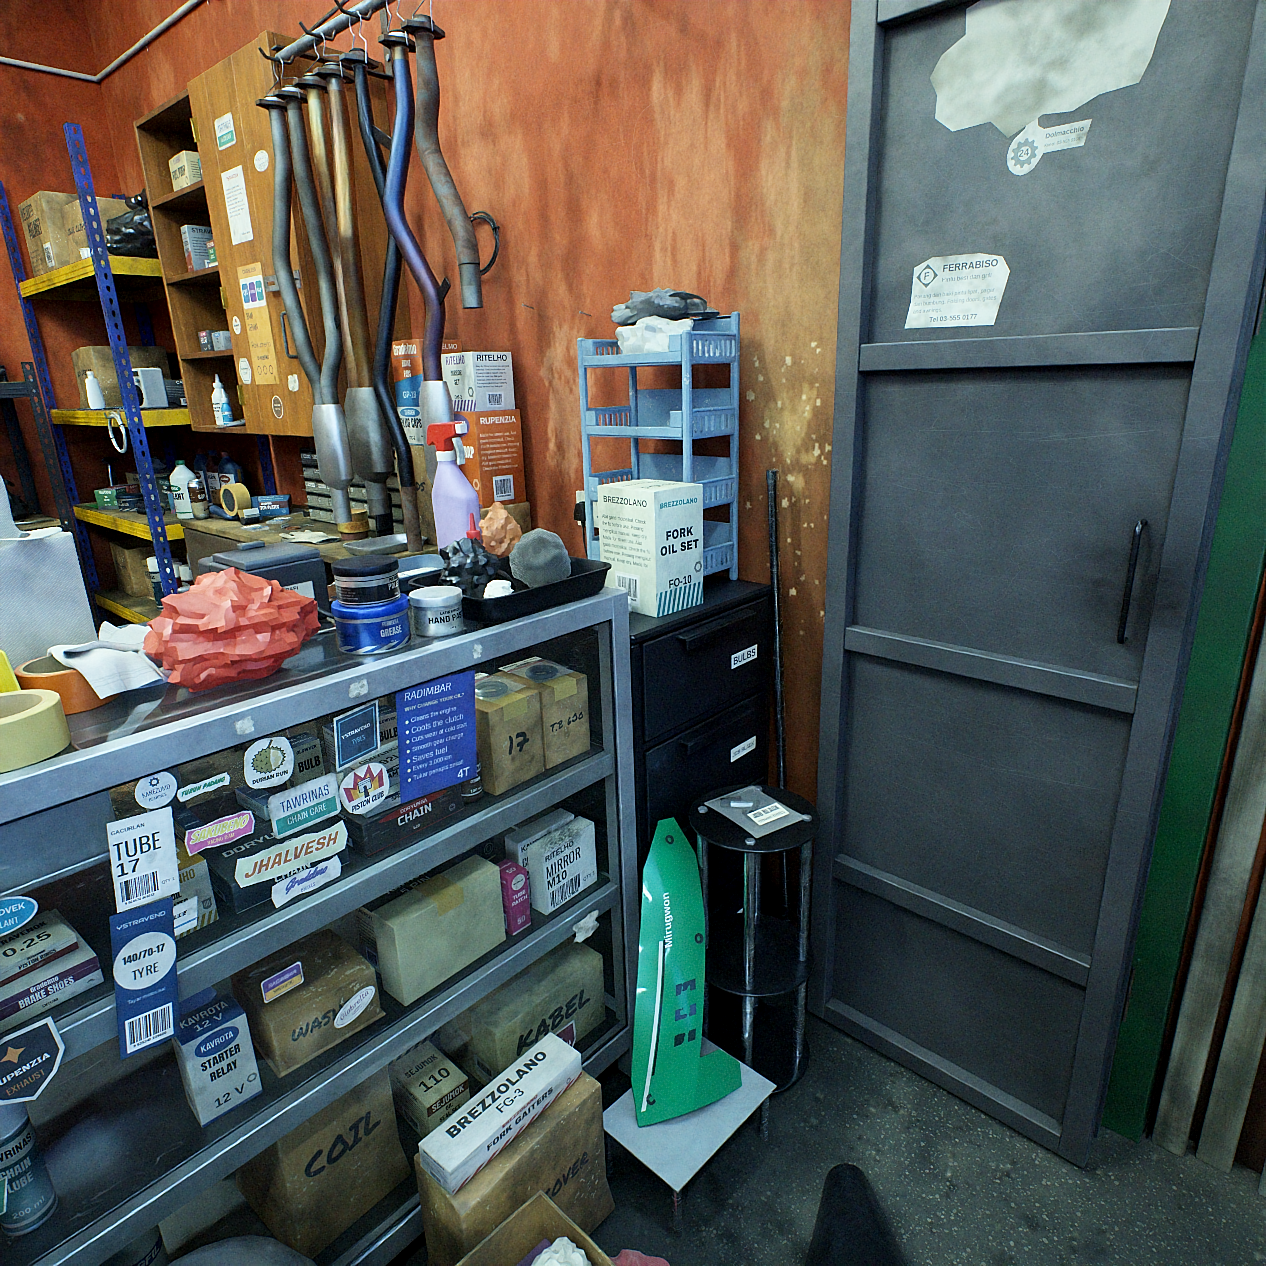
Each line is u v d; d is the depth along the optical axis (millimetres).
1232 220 962
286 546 1224
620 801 1422
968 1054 1542
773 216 1552
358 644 1054
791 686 1798
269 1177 1148
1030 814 1343
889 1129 1501
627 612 1341
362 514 2378
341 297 1966
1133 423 1108
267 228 2178
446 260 2210
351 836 1127
